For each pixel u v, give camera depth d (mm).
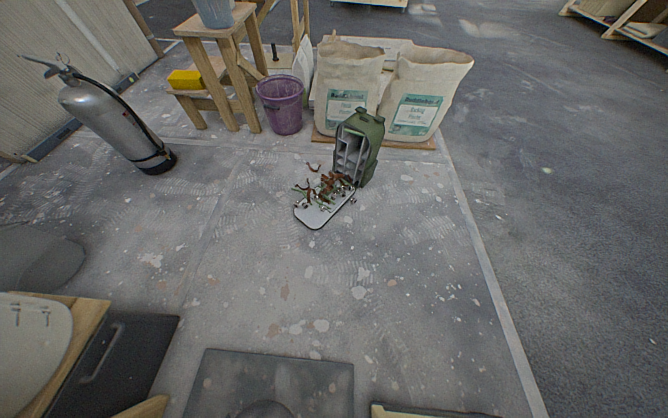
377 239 824
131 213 870
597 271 770
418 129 1034
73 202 896
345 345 623
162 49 1829
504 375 590
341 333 640
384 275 744
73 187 942
